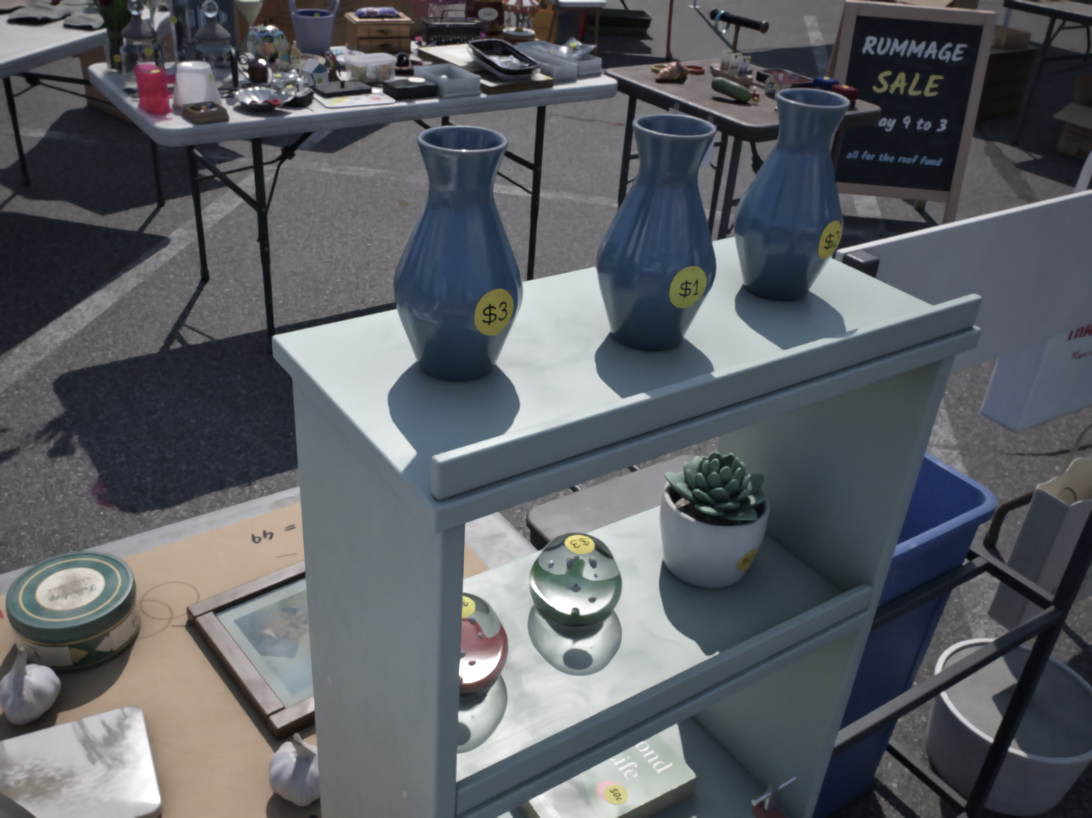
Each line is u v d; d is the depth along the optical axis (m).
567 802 0.915
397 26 3.491
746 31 8.304
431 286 0.537
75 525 2.428
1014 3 5.621
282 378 3.078
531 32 3.656
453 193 0.524
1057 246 1.052
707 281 0.598
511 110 5.804
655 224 0.580
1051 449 3.019
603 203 4.581
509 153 3.563
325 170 4.718
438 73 3.230
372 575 0.589
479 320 0.543
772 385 0.585
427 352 0.563
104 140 4.883
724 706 0.991
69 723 0.982
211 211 4.193
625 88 3.449
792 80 3.474
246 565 1.217
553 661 0.732
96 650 1.056
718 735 1.011
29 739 0.963
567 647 0.745
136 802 0.912
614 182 4.840
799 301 0.702
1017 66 6.258
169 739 0.993
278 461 2.707
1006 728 1.678
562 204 4.535
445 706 0.560
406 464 0.504
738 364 0.569
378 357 0.595
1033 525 1.809
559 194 4.645
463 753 0.657
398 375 0.578
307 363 0.583
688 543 0.785
